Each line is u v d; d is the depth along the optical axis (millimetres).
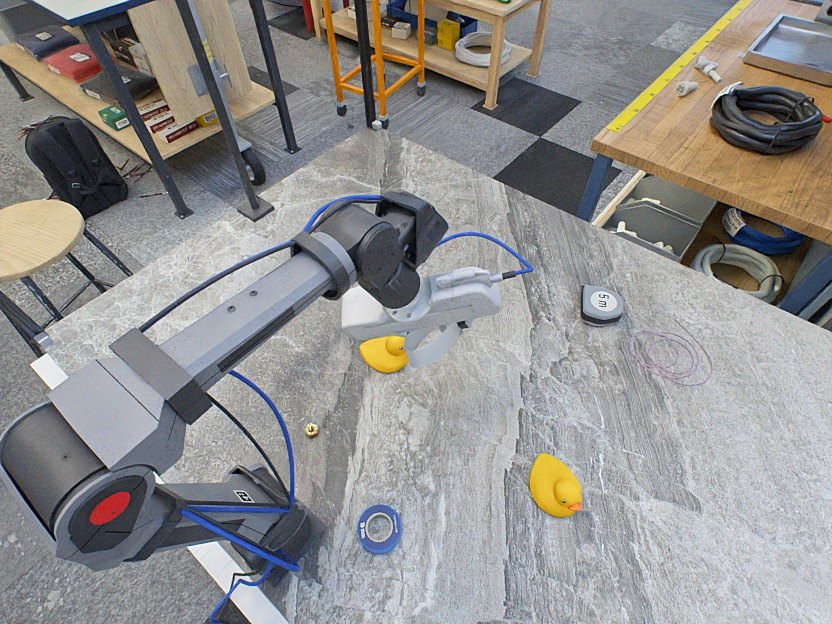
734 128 1102
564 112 2907
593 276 957
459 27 3065
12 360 1841
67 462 294
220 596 1350
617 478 709
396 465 724
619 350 848
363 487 704
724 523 670
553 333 872
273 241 1027
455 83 3139
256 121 2874
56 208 1441
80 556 313
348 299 593
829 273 1008
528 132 2777
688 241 1404
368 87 1206
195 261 992
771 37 1464
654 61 3294
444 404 786
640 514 678
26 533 1459
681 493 696
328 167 1189
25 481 296
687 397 790
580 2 3937
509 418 769
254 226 1057
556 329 877
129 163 2620
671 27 3622
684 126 1184
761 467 718
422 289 566
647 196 1588
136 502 322
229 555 653
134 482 310
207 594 1354
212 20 1970
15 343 1890
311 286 392
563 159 2612
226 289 944
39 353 1674
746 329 874
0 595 1360
